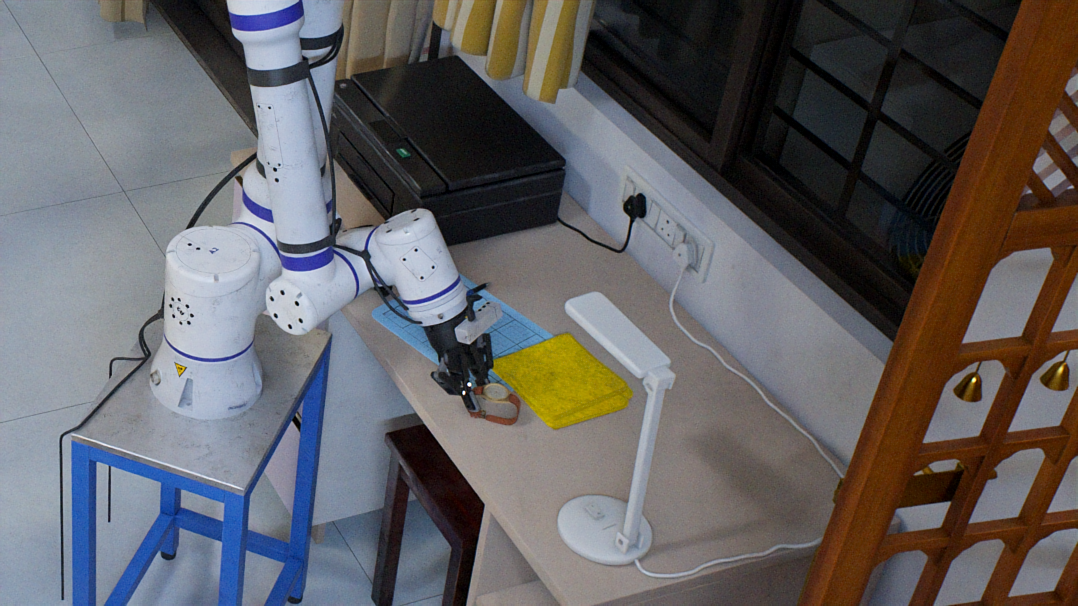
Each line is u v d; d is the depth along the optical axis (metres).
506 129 3.273
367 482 3.555
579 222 3.287
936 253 1.709
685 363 2.950
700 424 2.825
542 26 3.066
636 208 3.127
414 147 3.232
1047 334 1.794
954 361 1.786
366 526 3.674
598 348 2.981
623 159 3.186
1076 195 1.699
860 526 1.917
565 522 2.616
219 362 2.865
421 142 3.235
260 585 3.536
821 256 2.826
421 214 2.718
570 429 2.813
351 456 3.491
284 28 2.529
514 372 2.912
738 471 2.736
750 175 2.976
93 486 2.960
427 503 3.170
